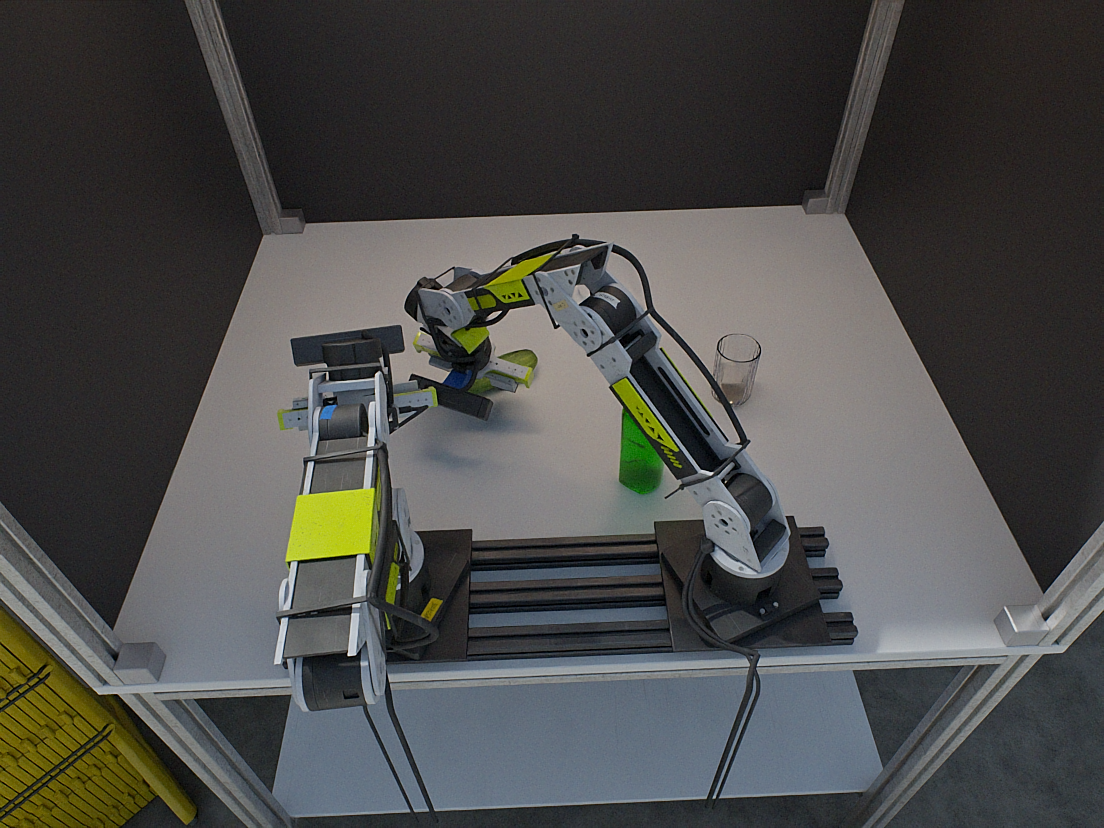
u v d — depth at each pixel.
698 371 1.297
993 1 1.062
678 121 1.491
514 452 1.184
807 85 1.450
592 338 0.851
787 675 1.631
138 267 1.094
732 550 0.899
